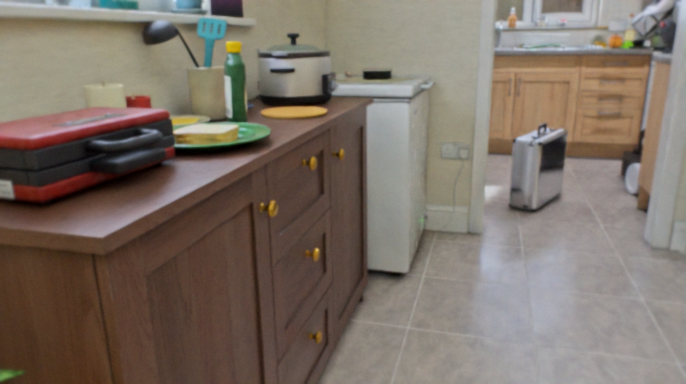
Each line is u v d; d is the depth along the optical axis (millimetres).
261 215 1046
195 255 828
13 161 674
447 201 2812
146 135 780
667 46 3416
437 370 1660
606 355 1723
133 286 672
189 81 1376
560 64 4244
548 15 4770
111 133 779
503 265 2407
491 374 1636
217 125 1124
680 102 2371
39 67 1020
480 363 1692
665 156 2461
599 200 3320
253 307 1055
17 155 669
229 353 964
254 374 1080
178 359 799
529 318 1955
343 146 1638
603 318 1947
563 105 4322
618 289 2165
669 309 2003
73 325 663
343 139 1633
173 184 792
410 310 2025
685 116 2381
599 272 2321
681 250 2522
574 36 4664
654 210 2565
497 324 1918
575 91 4261
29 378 714
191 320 829
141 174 854
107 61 1198
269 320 1120
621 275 2289
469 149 2694
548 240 2690
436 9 2560
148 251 698
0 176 690
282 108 1551
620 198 3353
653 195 2595
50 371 699
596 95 4227
